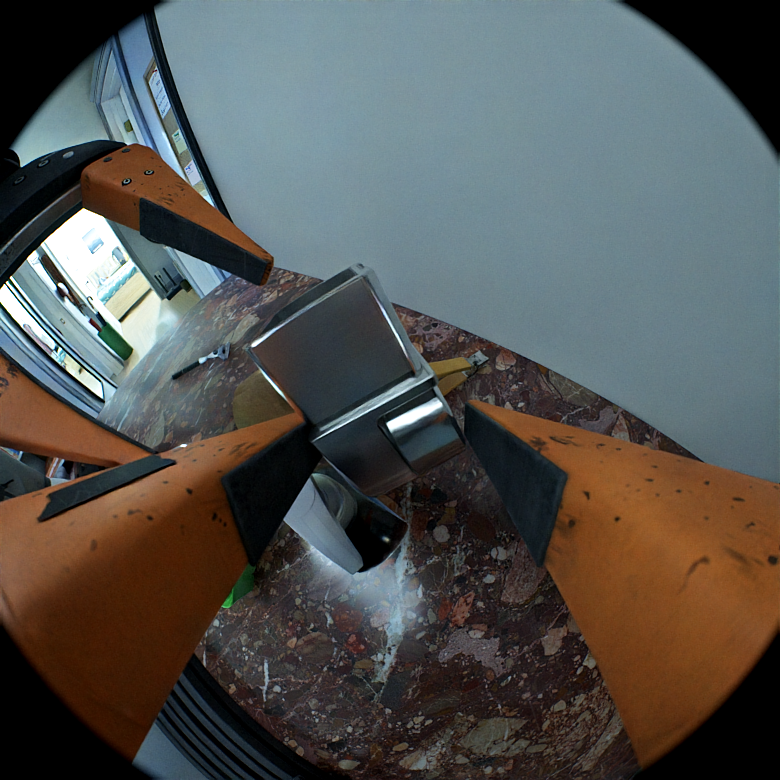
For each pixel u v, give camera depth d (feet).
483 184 0.600
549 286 0.731
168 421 1.110
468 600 0.609
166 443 1.036
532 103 0.327
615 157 0.313
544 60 0.207
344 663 0.529
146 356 1.493
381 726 0.384
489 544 0.691
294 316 0.176
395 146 0.630
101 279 8.871
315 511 0.294
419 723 0.383
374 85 0.455
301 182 0.960
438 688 0.457
